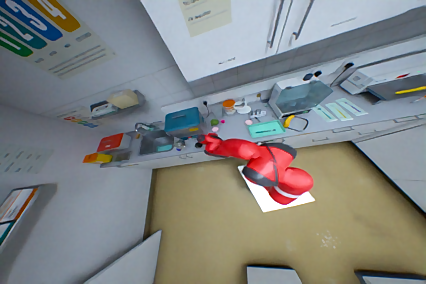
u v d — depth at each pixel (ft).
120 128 4.209
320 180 4.296
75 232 3.042
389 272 2.952
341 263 3.229
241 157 1.153
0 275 2.053
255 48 1.300
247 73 2.474
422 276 2.801
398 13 1.127
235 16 1.017
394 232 3.241
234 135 3.098
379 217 3.453
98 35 1.603
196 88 2.729
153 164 4.868
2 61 1.779
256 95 3.226
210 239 4.336
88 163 3.738
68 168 3.266
